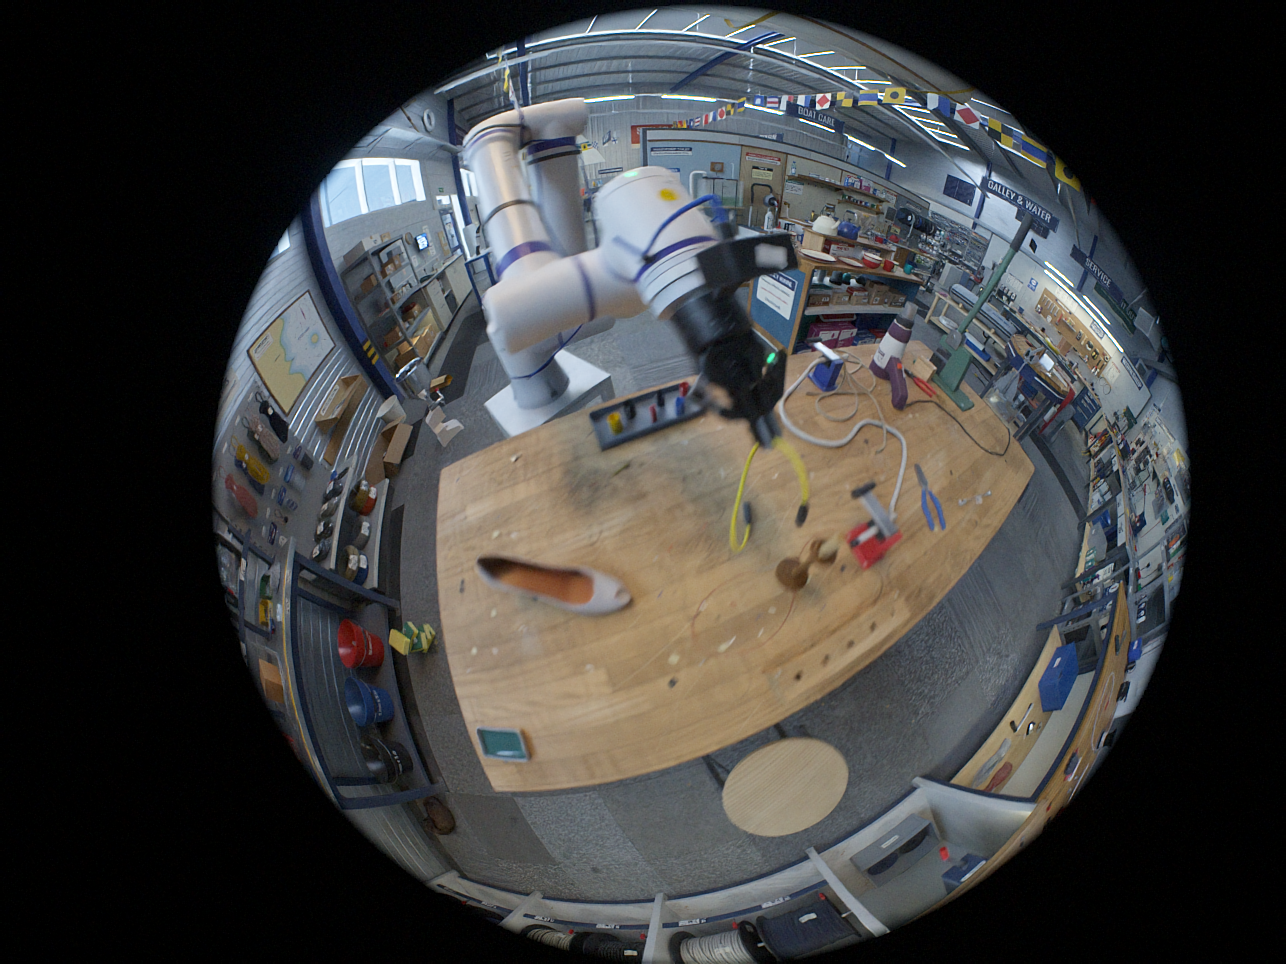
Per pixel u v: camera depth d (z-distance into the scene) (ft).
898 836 1.359
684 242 0.673
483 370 7.305
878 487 1.877
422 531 4.497
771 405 0.988
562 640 1.337
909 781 2.300
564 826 2.005
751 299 6.942
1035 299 8.472
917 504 1.808
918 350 3.041
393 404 5.617
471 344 8.379
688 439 2.048
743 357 0.927
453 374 7.370
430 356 8.366
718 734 1.116
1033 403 6.929
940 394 2.549
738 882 1.443
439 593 1.381
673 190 0.618
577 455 1.965
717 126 17.004
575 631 1.370
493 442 5.731
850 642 1.167
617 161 18.805
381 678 2.433
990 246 9.488
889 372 2.362
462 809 1.614
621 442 2.001
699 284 0.731
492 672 1.185
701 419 2.151
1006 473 2.009
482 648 1.249
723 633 1.399
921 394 2.501
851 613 1.438
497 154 0.577
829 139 19.168
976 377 8.252
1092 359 5.614
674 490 1.834
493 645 1.270
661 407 2.198
